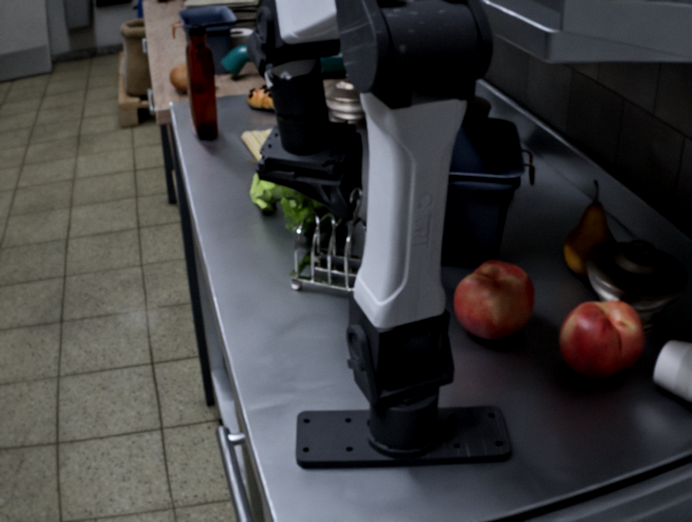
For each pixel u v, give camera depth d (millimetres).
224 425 1716
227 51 1762
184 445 1925
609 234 933
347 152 830
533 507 633
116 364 2212
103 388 2113
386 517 626
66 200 3190
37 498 1718
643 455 680
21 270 2676
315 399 762
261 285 945
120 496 1753
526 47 542
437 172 553
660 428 712
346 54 525
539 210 1128
